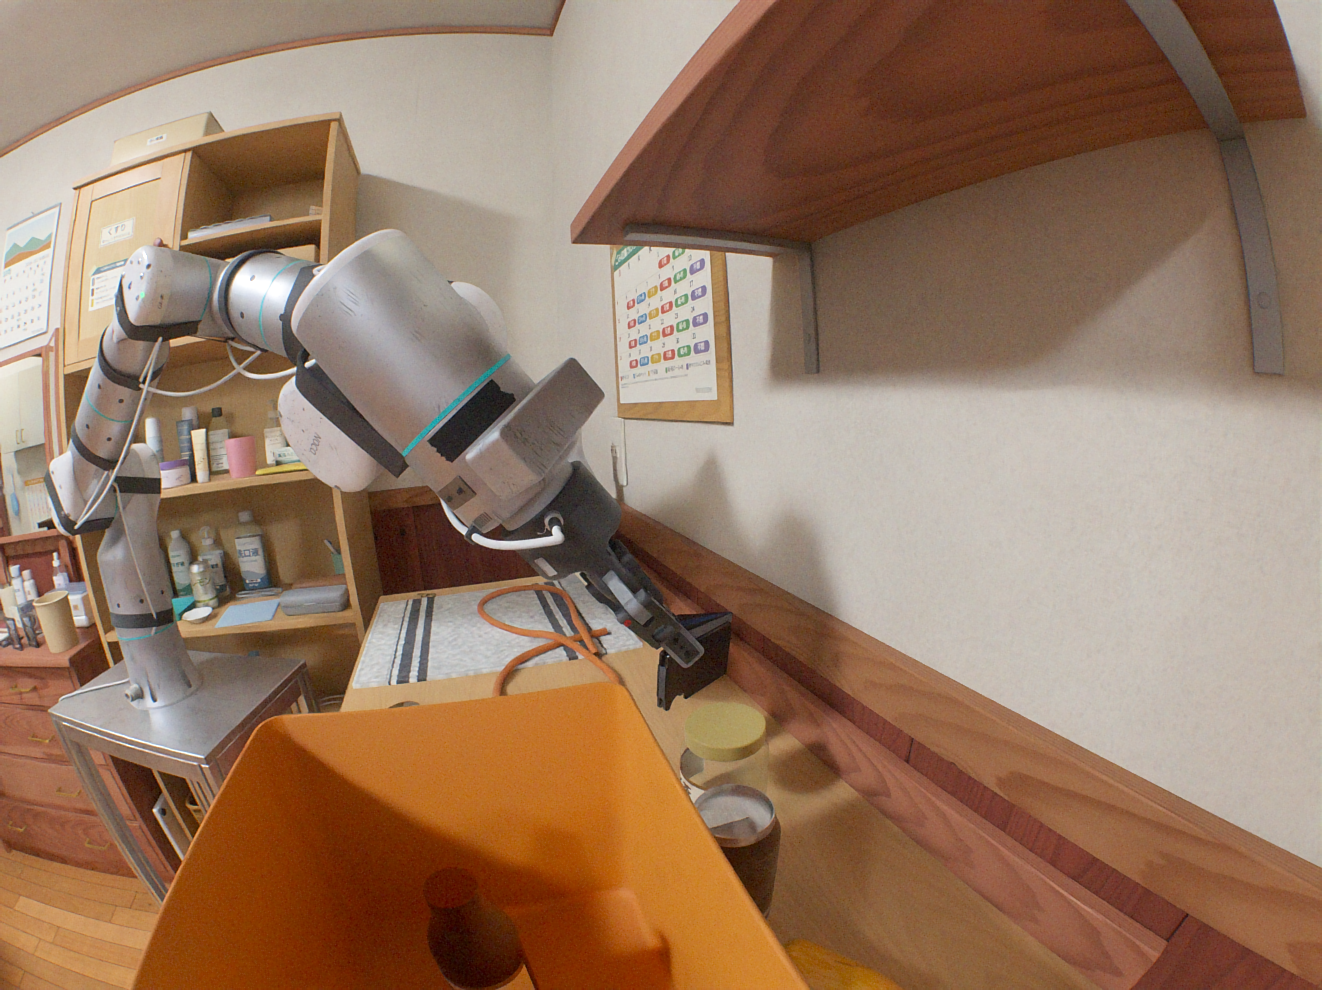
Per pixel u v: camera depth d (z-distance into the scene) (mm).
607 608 808
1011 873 221
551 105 1288
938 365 299
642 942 250
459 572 1420
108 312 719
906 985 192
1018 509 254
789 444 470
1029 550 249
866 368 363
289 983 135
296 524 1225
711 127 206
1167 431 163
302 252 918
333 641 1300
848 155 227
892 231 312
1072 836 189
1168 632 165
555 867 279
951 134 186
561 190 1238
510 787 263
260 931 137
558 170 1256
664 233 354
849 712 404
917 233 292
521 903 275
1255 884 74
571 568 343
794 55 144
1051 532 234
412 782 246
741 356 530
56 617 682
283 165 952
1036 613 245
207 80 882
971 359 273
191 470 975
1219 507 140
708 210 323
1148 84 94
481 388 295
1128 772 174
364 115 1111
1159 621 170
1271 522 113
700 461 653
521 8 1093
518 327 1380
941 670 317
